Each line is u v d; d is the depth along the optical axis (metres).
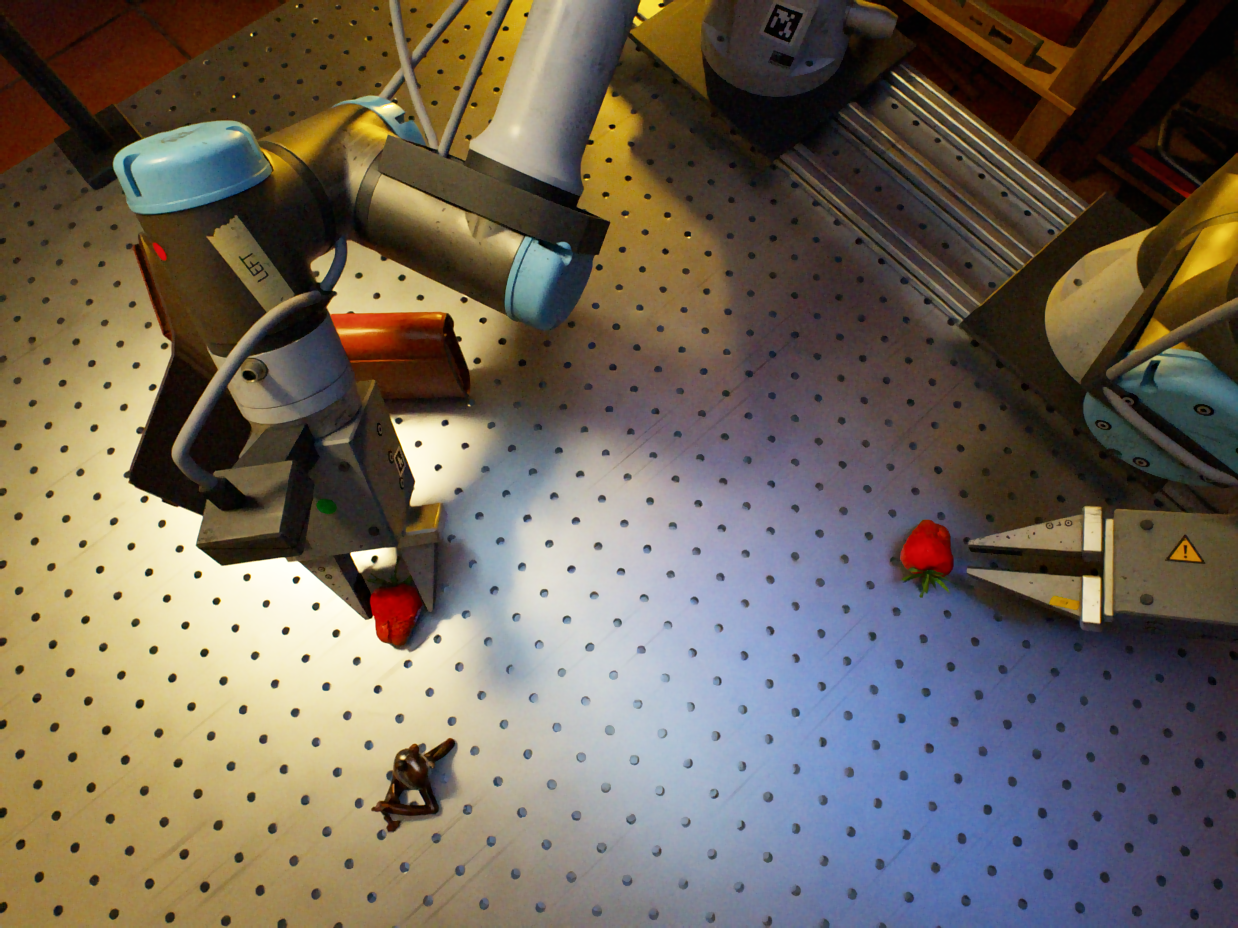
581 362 0.611
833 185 0.645
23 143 1.753
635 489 0.578
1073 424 0.570
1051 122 1.565
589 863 0.497
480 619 0.547
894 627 0.545
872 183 0.665
